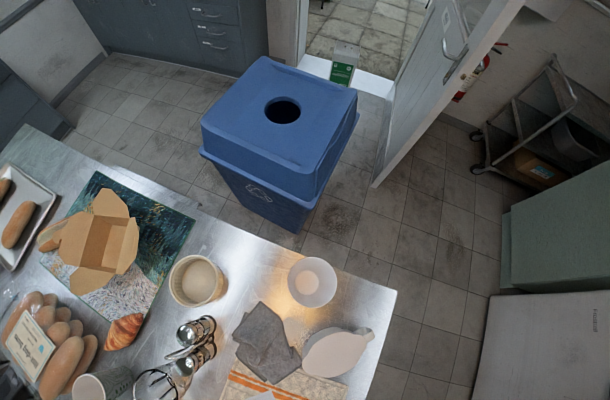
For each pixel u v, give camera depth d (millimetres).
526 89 1237
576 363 573
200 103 1881
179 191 1540
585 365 534
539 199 1147
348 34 2391
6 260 465
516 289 1288
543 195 1123
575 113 878
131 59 2174
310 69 2083
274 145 732
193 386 396
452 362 1119
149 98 1911
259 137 744
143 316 447
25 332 332
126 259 424
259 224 1462
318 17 2537
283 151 724
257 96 822
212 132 729
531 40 1015
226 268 501
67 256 413
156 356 415
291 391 397
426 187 1602
